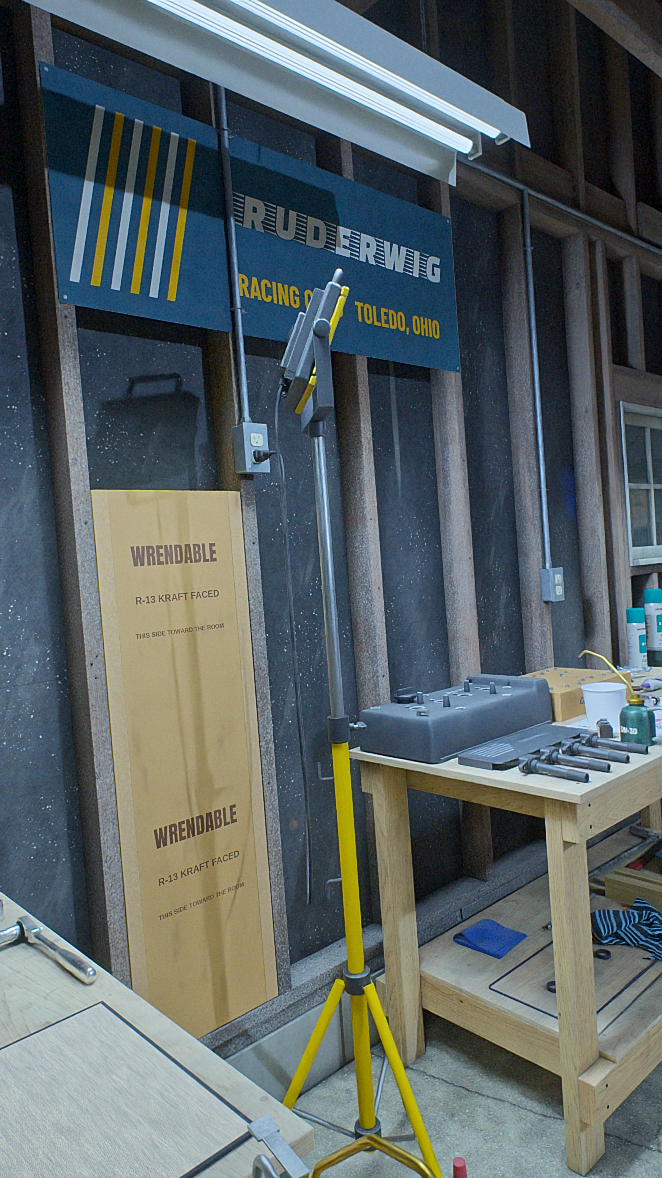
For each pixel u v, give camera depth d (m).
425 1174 0.384
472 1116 1.759
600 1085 1.546
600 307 2.948
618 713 2.012
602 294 2.938
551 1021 1.730
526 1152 1.643
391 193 2.283
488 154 2.502
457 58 2.509
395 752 1.850
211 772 1.716
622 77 3.092
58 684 1.576
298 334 1.367
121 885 1.565
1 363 1.515
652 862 2.542
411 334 2.190
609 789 1.558
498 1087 1.848
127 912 1.573
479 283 2.562
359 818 2.139
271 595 1.952
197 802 1.690
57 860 1.569
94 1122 0.678
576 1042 1.561
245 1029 1.763
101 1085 0.727
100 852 1.543
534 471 2.600
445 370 2.336
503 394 2.637
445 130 1.642
